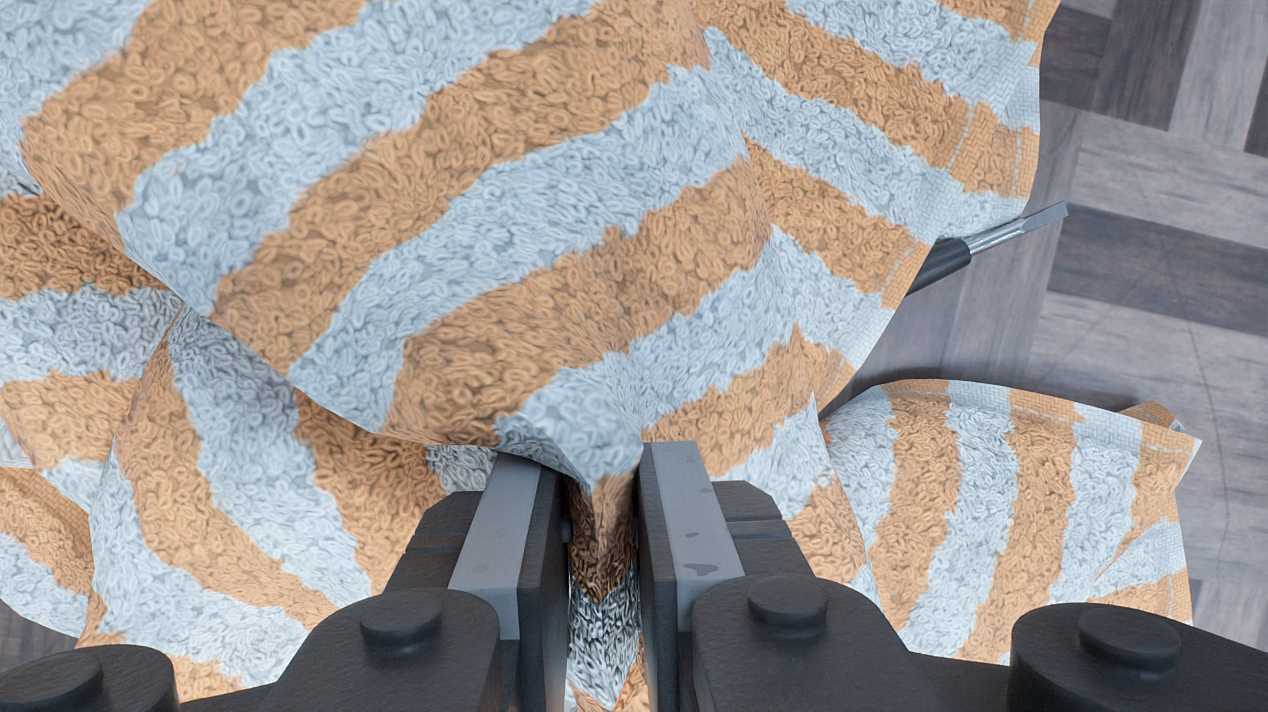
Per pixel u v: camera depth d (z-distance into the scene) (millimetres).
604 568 82
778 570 70
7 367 110
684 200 100
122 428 107
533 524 72
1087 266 177
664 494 77
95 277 112
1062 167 173
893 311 150
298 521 104
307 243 89
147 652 52
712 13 142
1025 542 152
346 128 91
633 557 92
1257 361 185
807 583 54
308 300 89
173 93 86
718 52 142
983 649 153
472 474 112
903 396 164
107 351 113
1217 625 193
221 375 103
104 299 113
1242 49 175
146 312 115
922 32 143
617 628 87
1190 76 174
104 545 107
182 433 102
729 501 86
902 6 142
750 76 143
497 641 52
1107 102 173
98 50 85
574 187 94
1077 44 170
